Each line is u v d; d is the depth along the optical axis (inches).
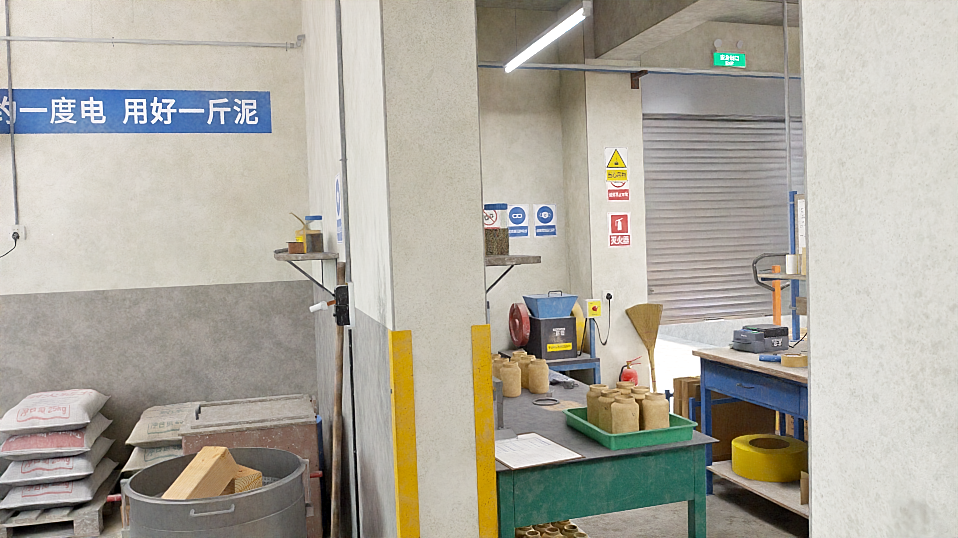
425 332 70.12
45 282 165.46
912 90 13.04
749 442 148.98
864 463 14.53
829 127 15.06
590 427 84.96
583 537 106.10
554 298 210.55
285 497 80.20
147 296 171.74
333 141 115.95
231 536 75.29
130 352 170.97
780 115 250.39
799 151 260.99
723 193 251.67
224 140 175.74
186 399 174.76
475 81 70.89
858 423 14.65
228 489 81.97
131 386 171.21
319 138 142.55
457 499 71.44
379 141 71.67
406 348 69.48
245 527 76.02
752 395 137.66
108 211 168.87
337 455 106.13
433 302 70.27
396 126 68.84
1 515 140.61
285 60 179.26
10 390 163.91
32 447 141.29
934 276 12.80
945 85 12.39
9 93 161.64
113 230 169.28
